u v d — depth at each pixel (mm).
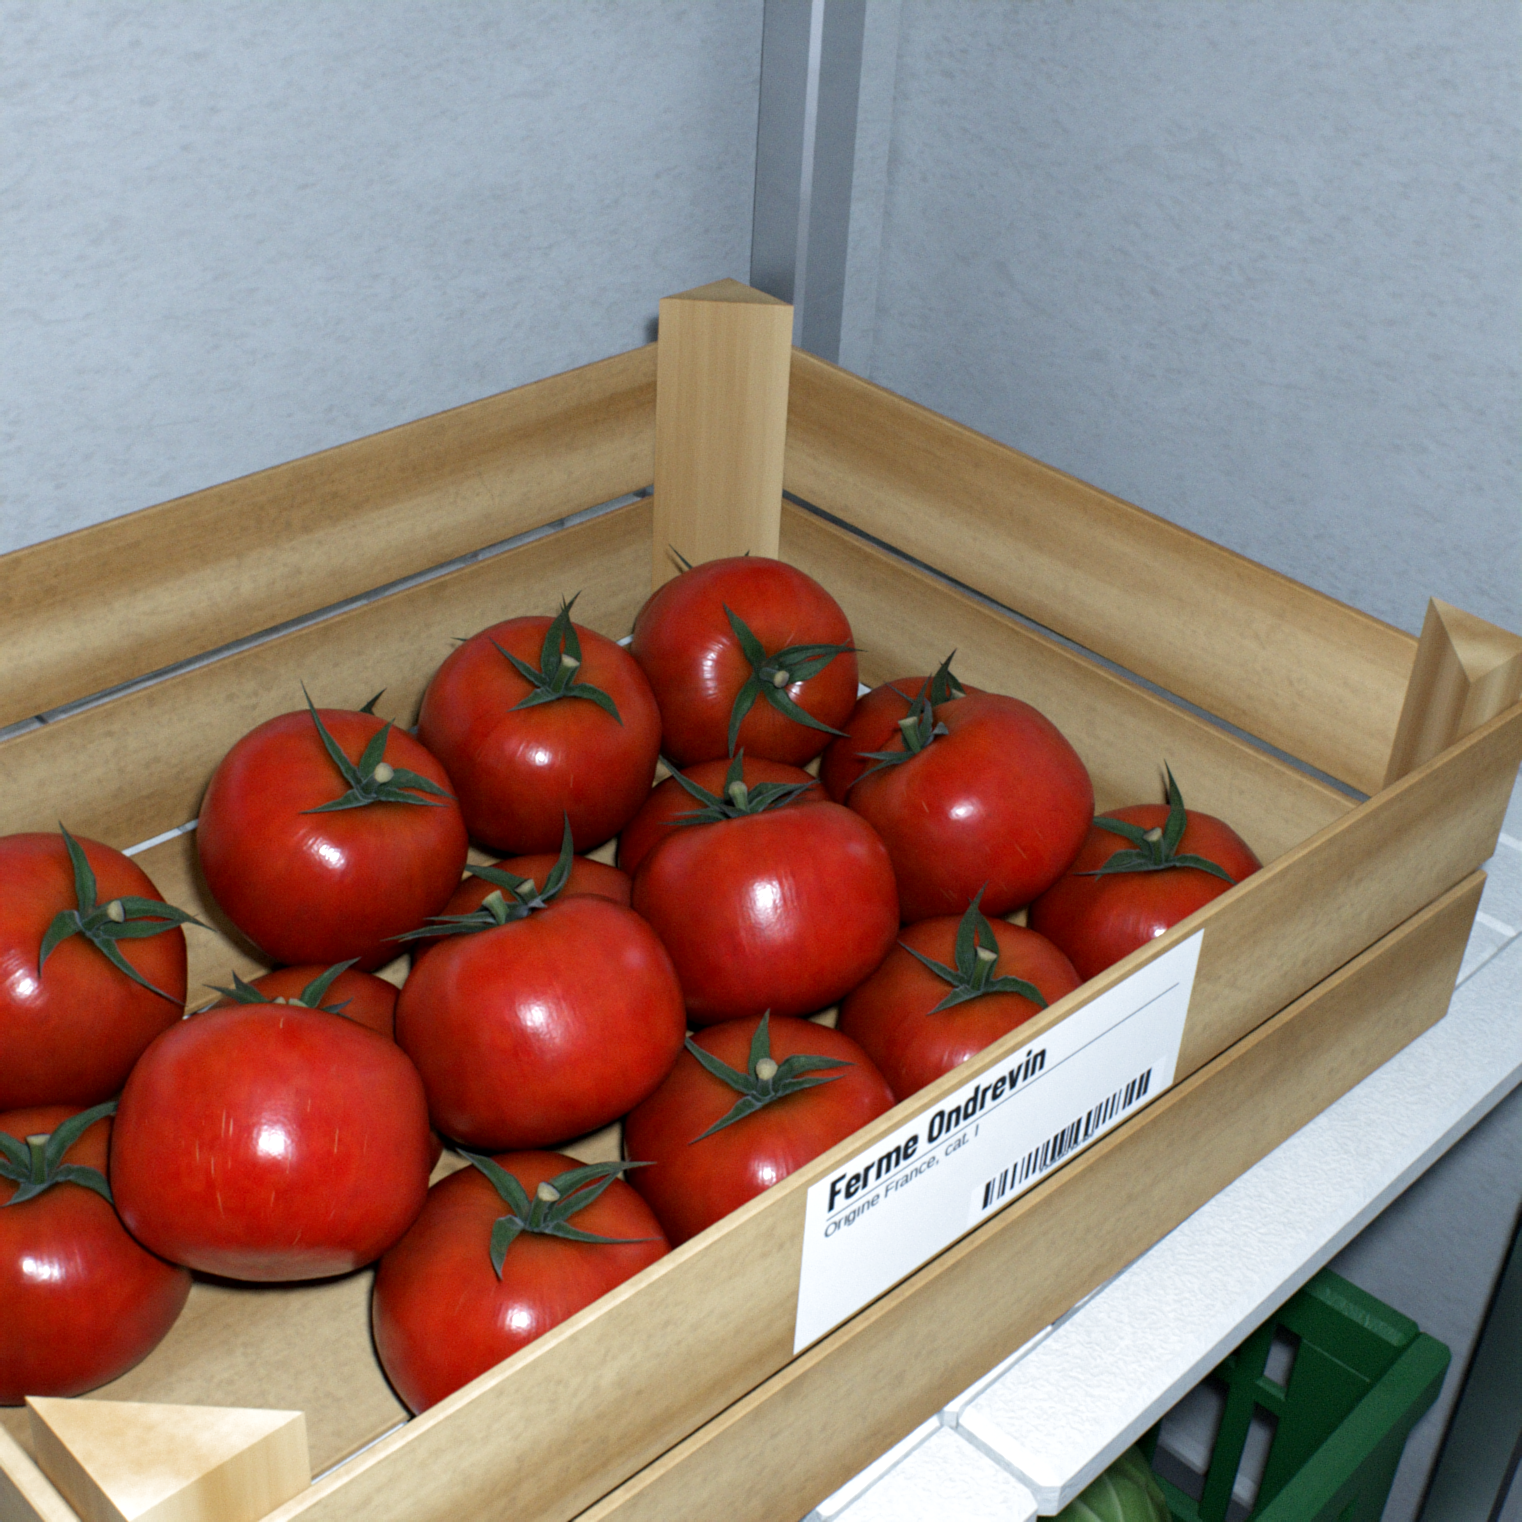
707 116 876
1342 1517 837
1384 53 792
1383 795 522
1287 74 822
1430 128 790
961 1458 492
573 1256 464
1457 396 822
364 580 671
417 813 546
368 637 683
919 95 948
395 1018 525
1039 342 952
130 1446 332
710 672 620
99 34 674
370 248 784
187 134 711
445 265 812
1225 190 859
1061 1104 470
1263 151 841
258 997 526
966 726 574
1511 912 670
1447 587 856
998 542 677
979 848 563
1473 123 778
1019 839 565
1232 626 622
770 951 523
